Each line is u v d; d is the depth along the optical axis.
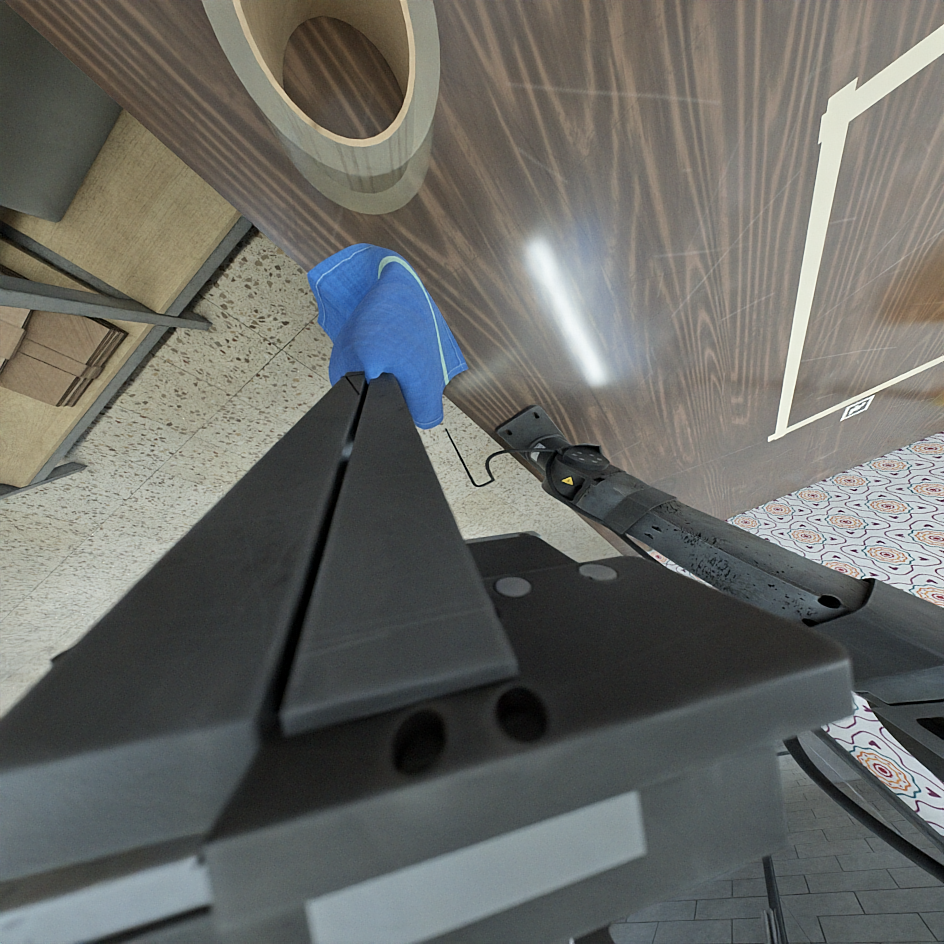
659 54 0.159
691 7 0.150
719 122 0.184
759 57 0.167
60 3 0.118
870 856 4.031
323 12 0.130
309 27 0.132
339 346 0.104
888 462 0.616
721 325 0.297
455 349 0.252
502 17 0.141
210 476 1.039
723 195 0.214
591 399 0.335
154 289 0.524
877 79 0.184
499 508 1.593
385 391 0.066
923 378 0.443
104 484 0.973
